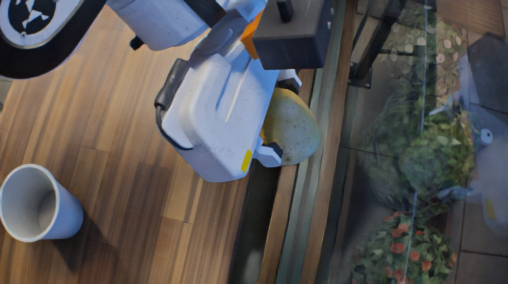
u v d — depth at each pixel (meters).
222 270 0.439
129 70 0.505
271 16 0.293
